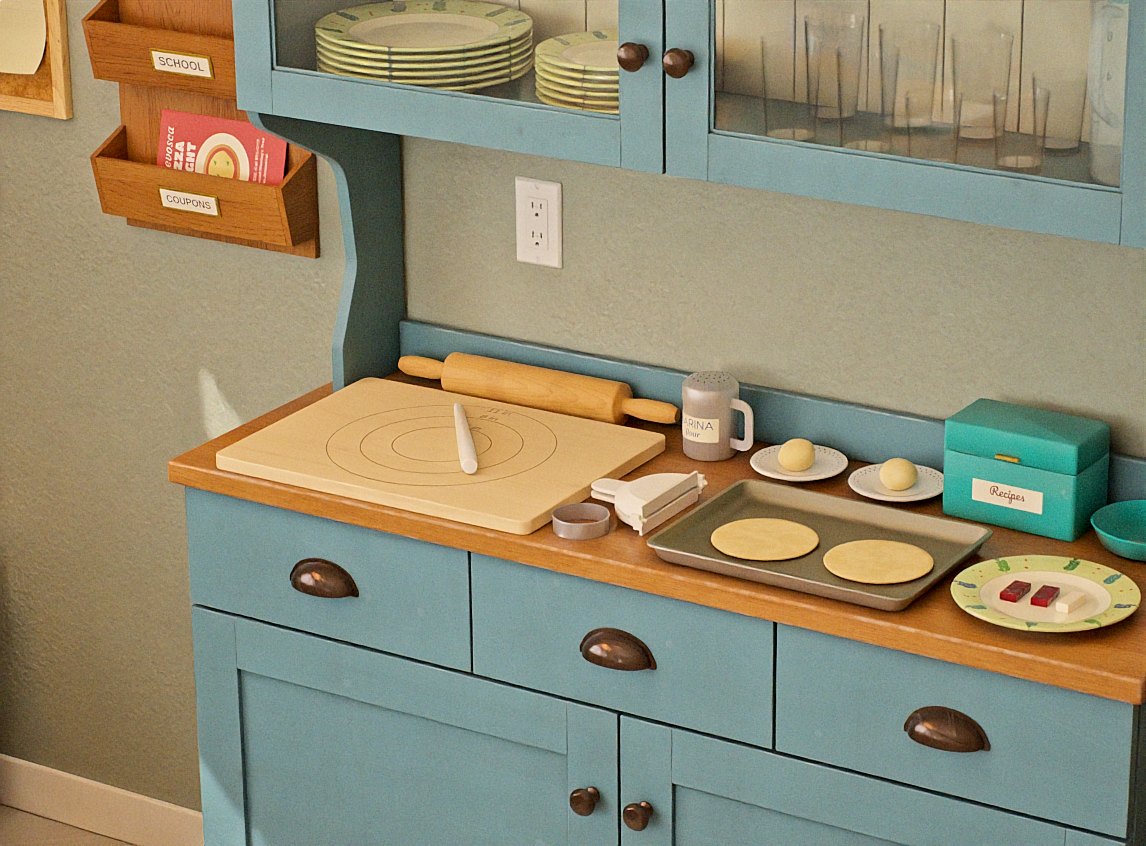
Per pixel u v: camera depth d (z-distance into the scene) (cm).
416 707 389.2
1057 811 344.6
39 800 492.9
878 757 355.1
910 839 356.0
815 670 356.2
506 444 396.2
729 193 395.8
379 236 419.1
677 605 363.7
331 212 430.2
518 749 383.6
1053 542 368.9
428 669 386.4
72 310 460.8
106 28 431.2
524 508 375.7
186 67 426.7
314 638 394.9
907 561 362.0
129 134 443.6
